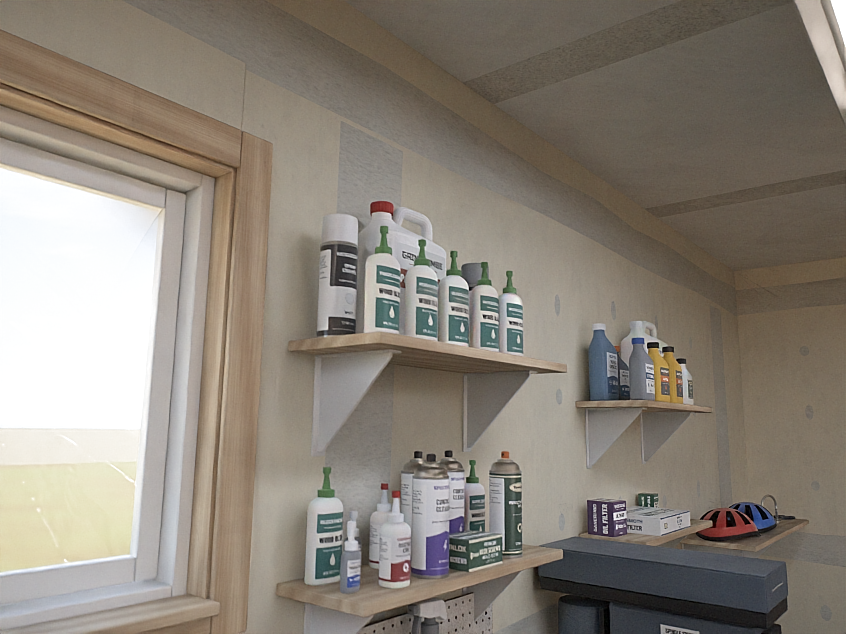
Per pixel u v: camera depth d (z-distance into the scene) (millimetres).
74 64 911
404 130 1483
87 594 951
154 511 1048
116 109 951
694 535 2601
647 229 2628
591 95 1743
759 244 3096
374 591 1055
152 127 992
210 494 1026
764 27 1440
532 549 1446
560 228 2037
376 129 1409
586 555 1621
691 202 2540
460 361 1292
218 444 1043
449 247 1575
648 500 2238
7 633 822
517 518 1357
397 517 1104
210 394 1063
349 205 1323
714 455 3023
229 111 1120
